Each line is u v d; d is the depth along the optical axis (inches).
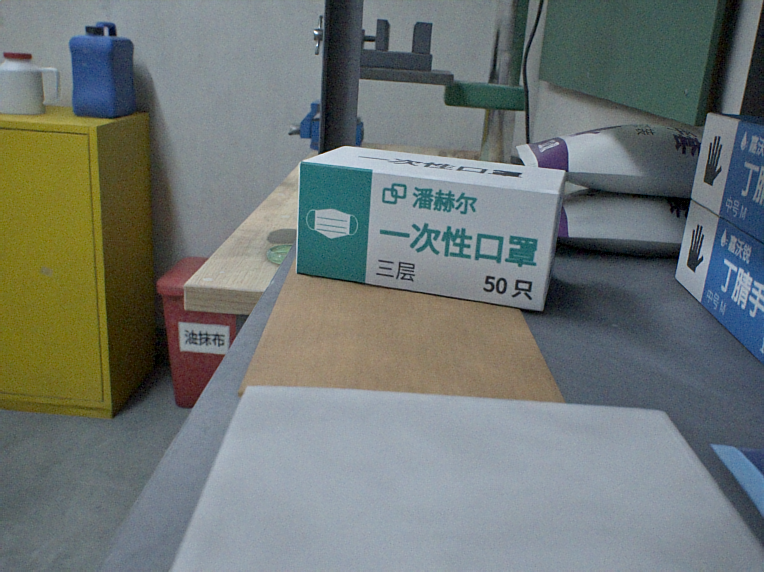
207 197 98.49
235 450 10.44
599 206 26.56
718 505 9.99
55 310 86.41
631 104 48.80
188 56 92.85
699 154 23.01
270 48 92.14
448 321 18.87
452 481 10.09
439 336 17.86
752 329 18.52
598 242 26.30
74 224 82.99
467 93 53.32
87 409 90.77
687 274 23.33
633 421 12.14
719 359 18.03
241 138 95.83
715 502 10.05
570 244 26.68
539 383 15.72
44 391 89.87
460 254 20.11
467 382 15.52
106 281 85.55
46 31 92.56
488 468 10.46
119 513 73.70
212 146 96.31
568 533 9.16
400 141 95.12
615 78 53.14
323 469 10.15
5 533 69.54
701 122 37.68
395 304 19.81
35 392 89.97
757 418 15.13
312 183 20.72
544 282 19.69
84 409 90.78
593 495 10.00
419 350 16.96
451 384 15.37
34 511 72.99
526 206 19.24
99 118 85.87
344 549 8.58
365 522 9.09
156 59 93.12
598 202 26.74
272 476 9.90
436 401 12.32
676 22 41.42
